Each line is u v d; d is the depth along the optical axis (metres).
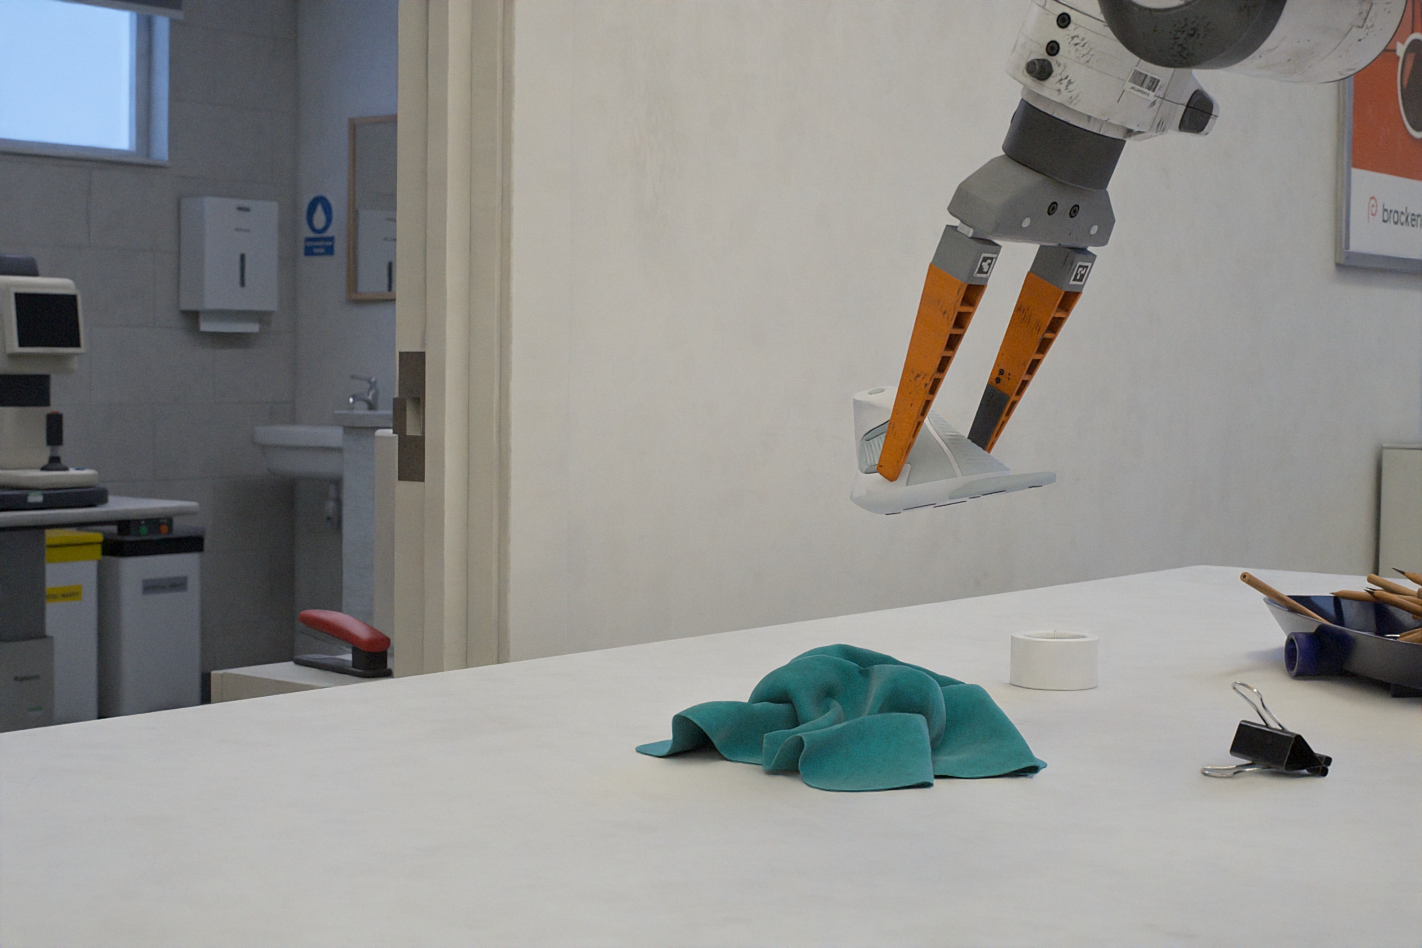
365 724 1.361
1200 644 1.805
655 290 2.058
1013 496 2.569
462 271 1.903
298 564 7.122
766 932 0.878
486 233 1.898
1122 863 1.007
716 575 2.147
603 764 1.238
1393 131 3.376
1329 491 3.268
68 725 1.340
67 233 6.411
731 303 2.147
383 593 2.508
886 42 2.331
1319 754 1.228
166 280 6.693
